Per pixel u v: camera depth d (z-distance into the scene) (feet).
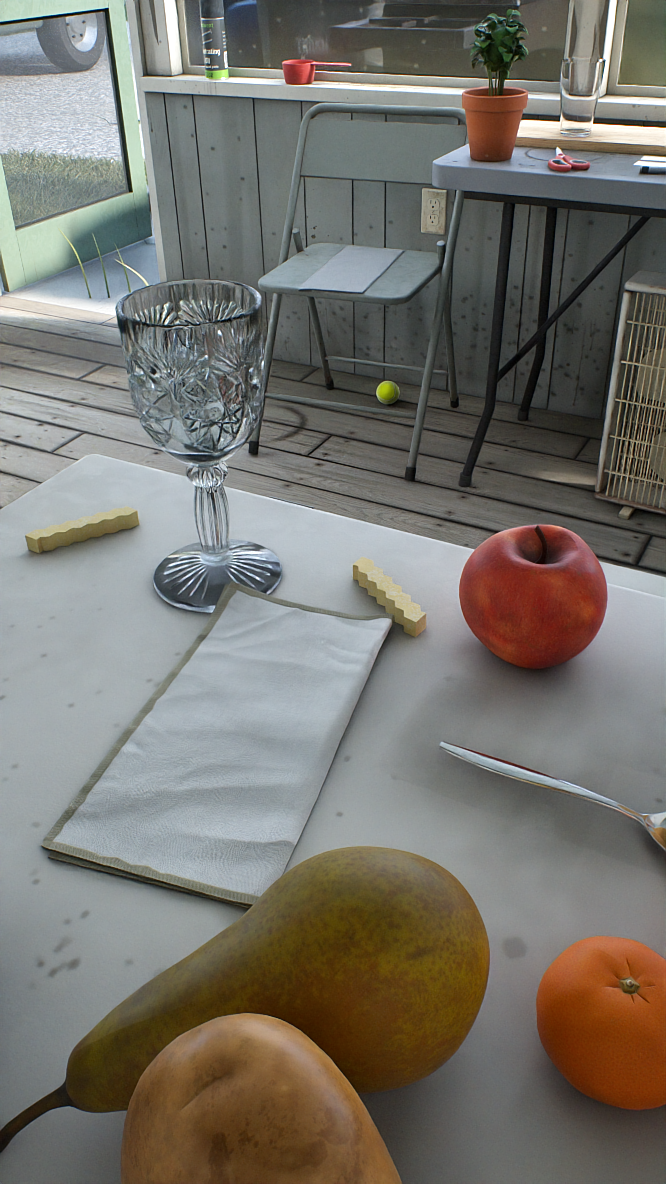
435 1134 1.017
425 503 7.688
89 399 9.516
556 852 1.314
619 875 1.280
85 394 9.608
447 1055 0.975
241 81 8.839
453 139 7.661
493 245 8.479
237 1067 0.801
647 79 7.510
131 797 1.407
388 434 8.711
